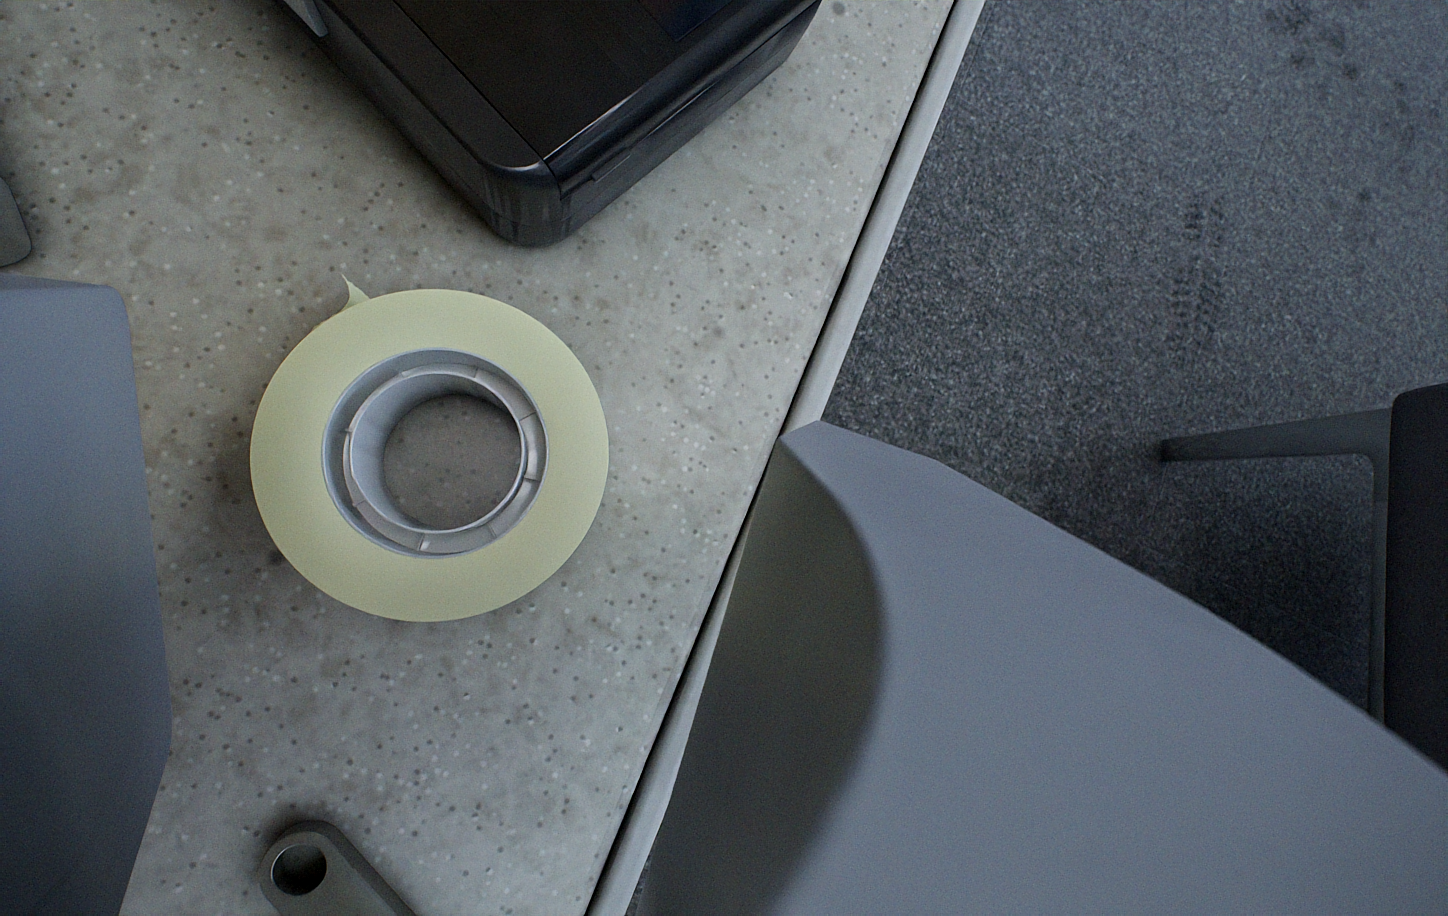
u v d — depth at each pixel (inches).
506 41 4.25
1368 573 41.53
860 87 6.15
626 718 5.18
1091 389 38.77
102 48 4.90
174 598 4.65
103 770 2.65
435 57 4.14
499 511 4.60
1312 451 31.19
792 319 5.79
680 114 4.82
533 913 4.91
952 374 37.04
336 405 4.27
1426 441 26.36
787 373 5.73
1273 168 43.22
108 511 2.55
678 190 5.70
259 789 4.64
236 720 4.65
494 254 5.33
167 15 5.02
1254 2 44.32
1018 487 37.18
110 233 4.79
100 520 2.49
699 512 5.46
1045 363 38.32
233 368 4.87
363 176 5.19
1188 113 42.25
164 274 4.84
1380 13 46.60
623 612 5.26
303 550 4.15
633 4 4.45
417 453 5.07
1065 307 38.97
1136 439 39.06
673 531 5.40
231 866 4.56
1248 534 40.00
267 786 4.65
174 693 4.60
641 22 4.45
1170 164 41.56
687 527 5.43
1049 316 38.69
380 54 4.08
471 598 4.32
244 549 4.77
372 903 4.55
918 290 37.13
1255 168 42.92
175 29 5.02
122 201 4.83
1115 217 40.32
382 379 4.61
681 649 5.32
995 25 39.93
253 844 4.60
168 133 4.94
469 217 5.32
